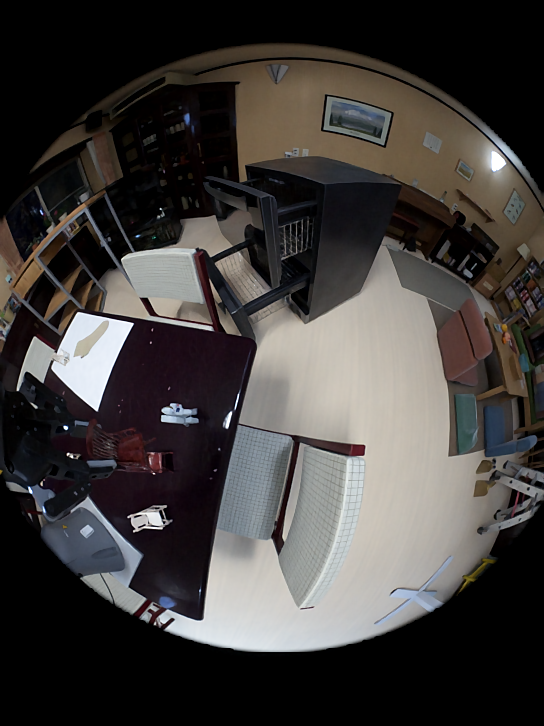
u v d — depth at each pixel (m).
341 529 0.189
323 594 0.103
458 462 0.692
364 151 1.063
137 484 0.253
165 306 1.205
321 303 1.028
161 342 0.423
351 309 1.238
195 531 0.221
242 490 0.473
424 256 1.815
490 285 1.417
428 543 0.409
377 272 1.481
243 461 0.522
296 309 1.131
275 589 0.364
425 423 0.859
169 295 0.666
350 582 0.360
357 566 0.435
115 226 1.145
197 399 0.363
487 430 0.718
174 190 1.529
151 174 0.927
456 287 1.583
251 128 1.016
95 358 0.387
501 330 0.779
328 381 0.989
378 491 0.690
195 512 0.246
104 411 0.321
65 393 0.316
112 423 0.311
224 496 0.457
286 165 0.515
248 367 0.407
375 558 0.449
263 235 0.453
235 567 0.453
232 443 0.335
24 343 0.482
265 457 0.534
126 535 0.165
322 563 0.156
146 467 0.143
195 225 1.848
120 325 0.446
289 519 0.636
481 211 0.852
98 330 0.432
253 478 0.496
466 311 0.758
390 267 1.551
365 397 0.947
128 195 0.965
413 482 0.688
